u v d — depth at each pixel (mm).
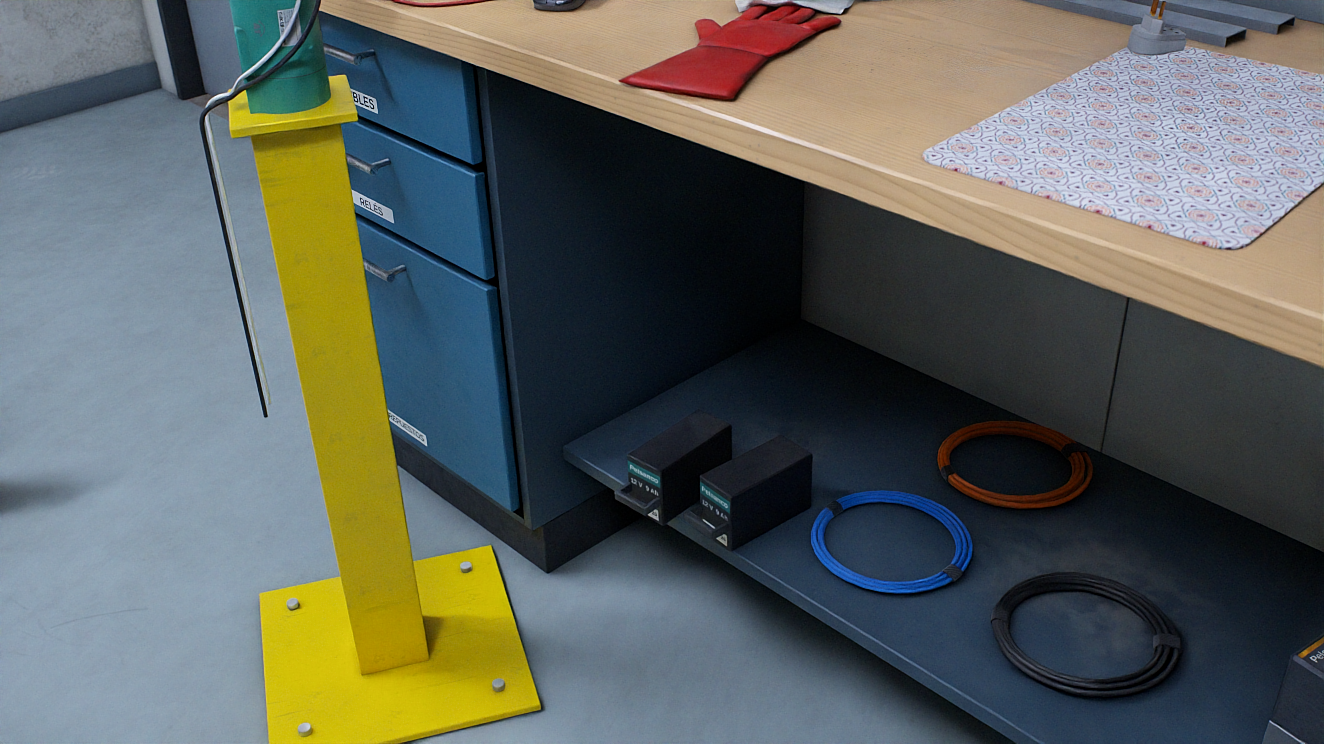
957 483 1834
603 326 1941
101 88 4038
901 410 2028
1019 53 1399
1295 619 1597
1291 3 1482
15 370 2660
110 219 3297
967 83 1321
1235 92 1273
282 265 1519
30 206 3388
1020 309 1983
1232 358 1748
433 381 2011
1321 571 1672
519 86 1664
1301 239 997
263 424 2458
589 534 2098
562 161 1763
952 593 1661
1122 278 1001
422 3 1622
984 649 1573
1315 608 1613
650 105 1334
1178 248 989
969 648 1575
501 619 1956
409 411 2117
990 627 1606
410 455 2272
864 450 1939
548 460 1964
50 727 1807
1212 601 1631
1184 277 961
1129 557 1710
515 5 1616
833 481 1875
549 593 2023
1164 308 984
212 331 2775
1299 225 1018
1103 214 1043
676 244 1988
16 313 2875
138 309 2872
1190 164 1122
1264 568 1681
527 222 1759
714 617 1964
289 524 2191
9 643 1956
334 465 1675
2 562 2124
